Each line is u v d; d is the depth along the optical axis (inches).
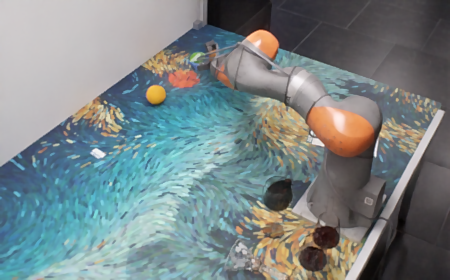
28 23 87.19
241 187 90.95
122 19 106.04
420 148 100.97
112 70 108.20
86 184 89.48
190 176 92.16
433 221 127.99
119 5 104.07
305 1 205.22
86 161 93.40
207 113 104.83
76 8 94.95
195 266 78.88
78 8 95.34
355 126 76.44
